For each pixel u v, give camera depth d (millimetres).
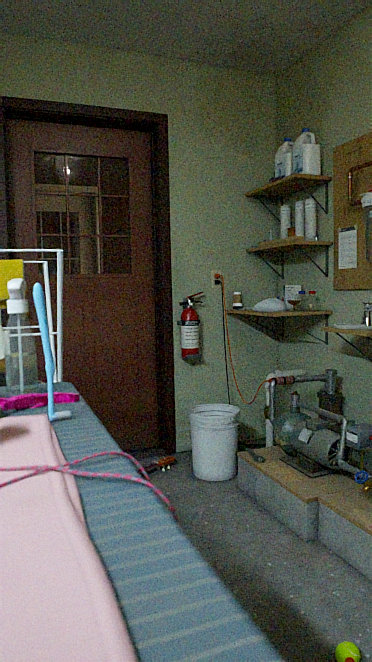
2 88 2373
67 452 464
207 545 1835
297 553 1758
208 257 2893
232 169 2908
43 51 2433
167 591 244
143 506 345
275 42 2536
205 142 2825
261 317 3071
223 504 2189
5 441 487
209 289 2913
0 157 2386
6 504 341
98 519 326
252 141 2945
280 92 2930
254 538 1878
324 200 2600
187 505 2188
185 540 297
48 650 197
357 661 1170
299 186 2675
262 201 3006
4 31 2340
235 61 2757
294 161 2556
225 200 2906
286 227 2790
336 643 1287
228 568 1676
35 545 284
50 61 2451
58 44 2458
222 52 2644
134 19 2284
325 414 1993
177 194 2784
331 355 2622
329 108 2505
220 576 1628
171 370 2844
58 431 535
